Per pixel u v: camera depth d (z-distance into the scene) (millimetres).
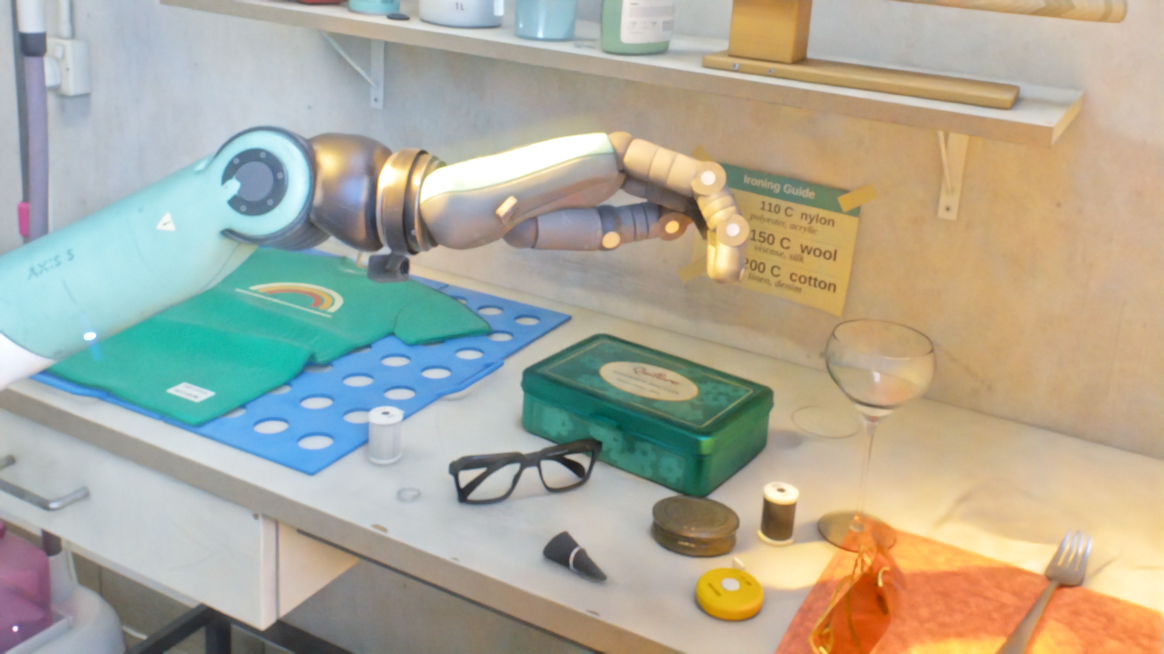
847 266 1289
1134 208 1142
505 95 1458
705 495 1011
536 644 1609
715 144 1338
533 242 713
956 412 1231
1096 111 1142
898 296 1271
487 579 871
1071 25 1137
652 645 811
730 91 1033
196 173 675
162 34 1717
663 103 1359
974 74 1189
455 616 1669
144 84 1756
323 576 1080
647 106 1369
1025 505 1045
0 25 1884
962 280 1235
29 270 669
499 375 1227
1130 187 1140
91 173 1851
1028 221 1192
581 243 722
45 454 1114
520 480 1014
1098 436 1201
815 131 1279
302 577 1052
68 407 1076
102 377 1123
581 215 718
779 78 1045
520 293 1479
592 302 1458
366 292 1411
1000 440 1173
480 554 897
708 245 713
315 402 1129
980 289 1228
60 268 666
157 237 664
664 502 954
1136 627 867
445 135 1513
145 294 675
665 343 1354
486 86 1469
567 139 691
